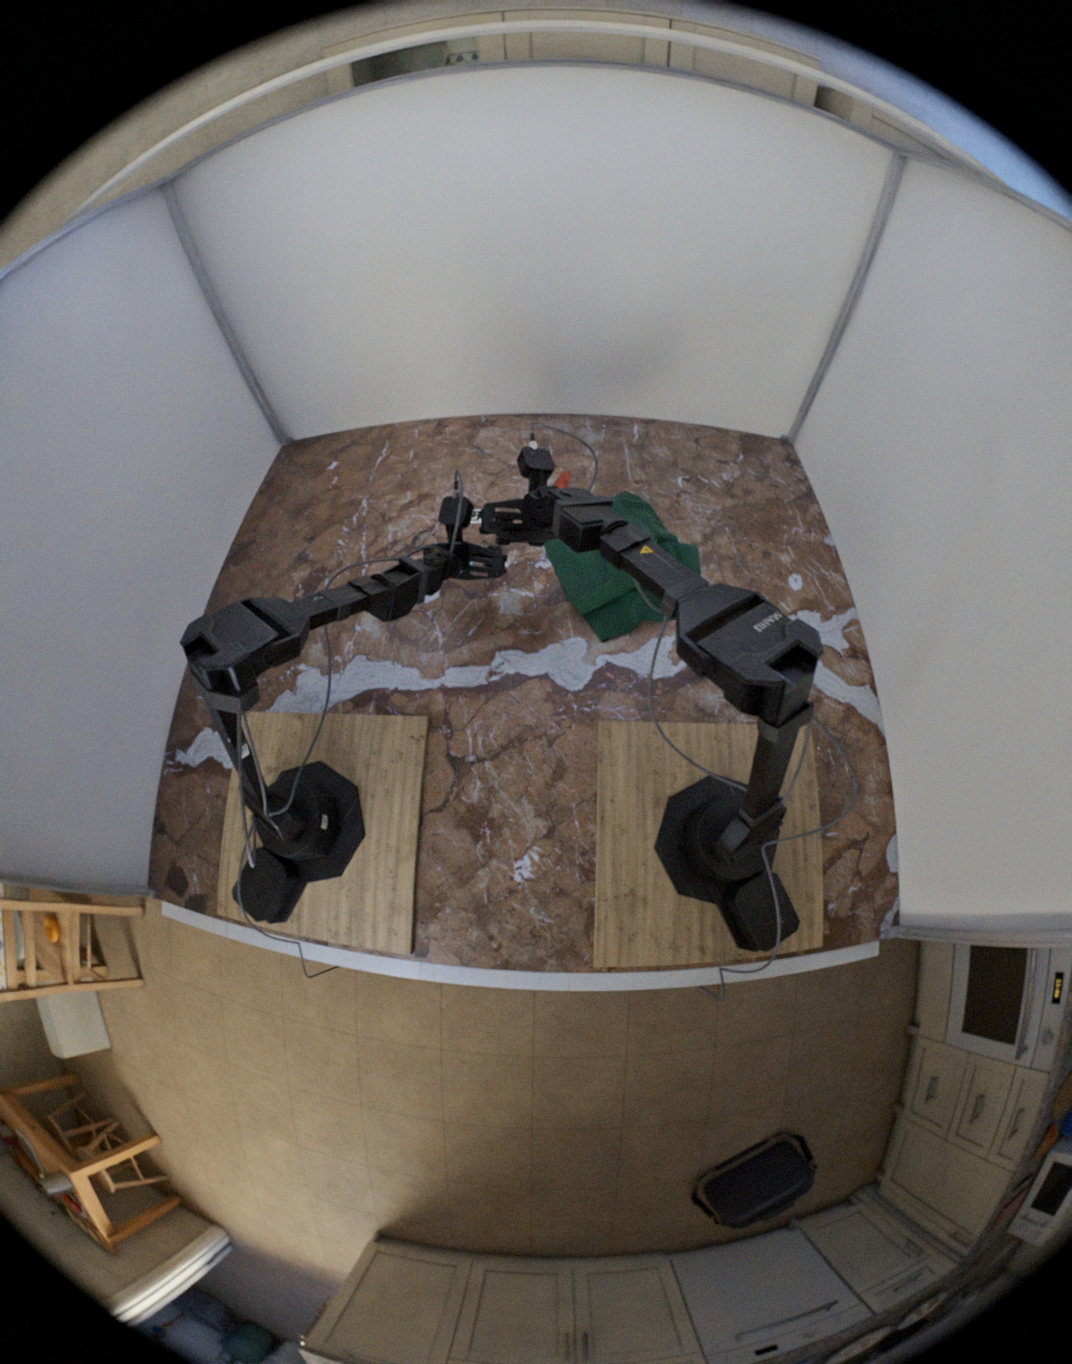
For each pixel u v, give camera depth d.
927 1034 1.074
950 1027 0.966
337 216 0.443
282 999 1.340
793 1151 0.995
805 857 0.666
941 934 0.490
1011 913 0.365
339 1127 1.160
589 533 0.468
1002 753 0.434
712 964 0.626
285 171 0.287
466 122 0.273
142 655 0.671
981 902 0.433
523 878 0.679
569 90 0.202
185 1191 0.856
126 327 0.357
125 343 0.379
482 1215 1.029
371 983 1.381
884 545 0.708
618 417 1.029
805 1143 1.021
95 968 1.215
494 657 0.799
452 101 0.216
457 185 0.424
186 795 0.719
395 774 0.723
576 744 0.747
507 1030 1.332
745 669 0.332
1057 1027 0.480
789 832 0.681
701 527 0.897
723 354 0.804
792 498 0.938
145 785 0.684
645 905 0.652
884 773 0.718
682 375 0.884
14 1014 0.810
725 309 0.683
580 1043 1.313
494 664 0.795
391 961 0.636
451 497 0.647
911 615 0.651
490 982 0.628
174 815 0.705
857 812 0.696
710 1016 1.329
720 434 1.014
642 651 0.800
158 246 0.290
